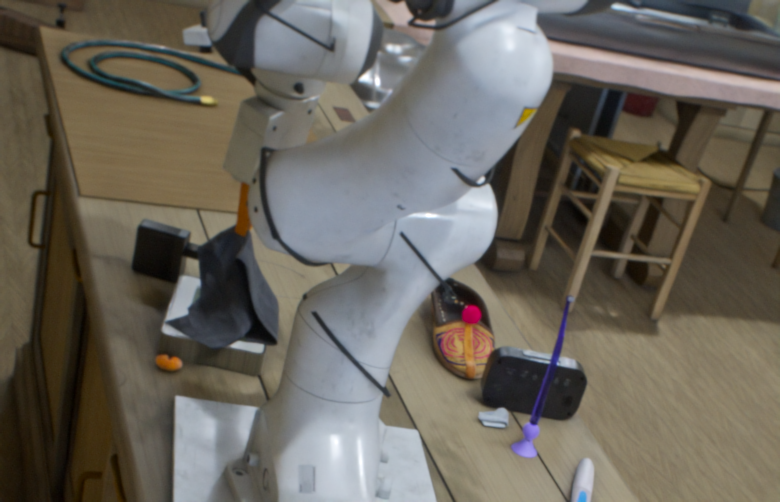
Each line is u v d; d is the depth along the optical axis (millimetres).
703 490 3437
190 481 1456
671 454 3556
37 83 4661
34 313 2915
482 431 1738
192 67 2658
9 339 3200
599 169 3963
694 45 4090
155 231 1833
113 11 5573
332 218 1248
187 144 2304
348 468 1396
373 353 1370
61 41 2582
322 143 1254
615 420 3638
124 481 1470
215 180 2204
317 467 1386
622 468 3426
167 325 1697
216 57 2746
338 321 1350
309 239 1270
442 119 1106
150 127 2327
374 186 1211
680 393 3882
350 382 1381
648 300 4410
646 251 4324
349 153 1221
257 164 1552
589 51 3961
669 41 4057
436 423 1726
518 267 4277
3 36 4843
